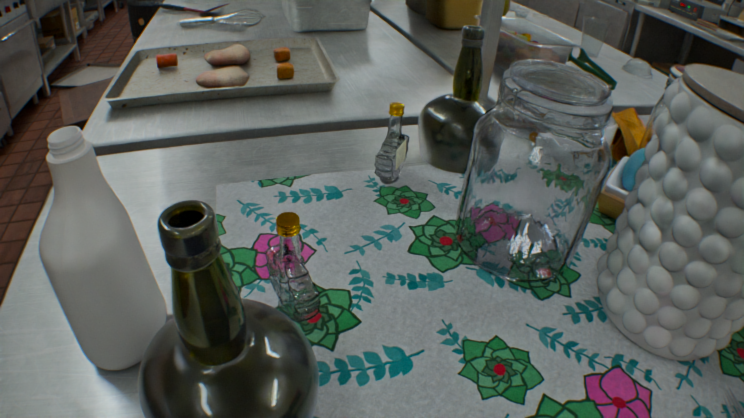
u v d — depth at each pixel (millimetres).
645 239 350
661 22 2841
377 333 395
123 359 329
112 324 310
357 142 691
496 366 370
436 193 582
